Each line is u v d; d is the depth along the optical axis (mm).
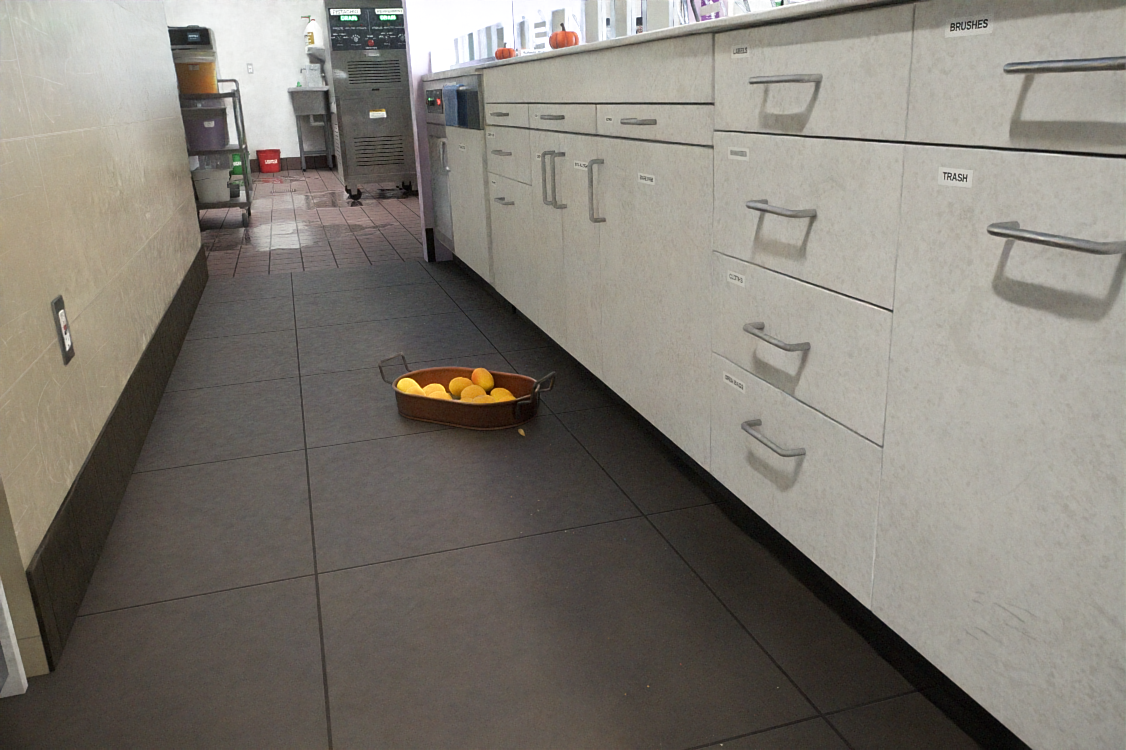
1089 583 833
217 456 2049
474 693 1203
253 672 1266
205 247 5073
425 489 1834
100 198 2041
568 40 2169
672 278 1678
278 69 10277
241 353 2887
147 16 3250
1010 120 856
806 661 1242
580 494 1784
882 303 1080
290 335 3086
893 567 1124
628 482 1830
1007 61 851
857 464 1172
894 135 1021
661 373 1789
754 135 1323
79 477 1543
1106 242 739
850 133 1099
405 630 1351
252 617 1401
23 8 1595
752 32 1292
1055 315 833
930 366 1010
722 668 1234
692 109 1510
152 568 1562
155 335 2497
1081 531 835
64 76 1841
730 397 1505
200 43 8581
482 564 1532
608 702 1175
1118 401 779
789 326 1294
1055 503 861
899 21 989
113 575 1544
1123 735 818
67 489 1488
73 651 1331
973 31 887
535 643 1307
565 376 2526
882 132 1040
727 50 1369
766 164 1300
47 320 1497
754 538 1584
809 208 1206
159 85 3340
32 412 1356
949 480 1003
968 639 1005
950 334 972
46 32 1739
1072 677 867
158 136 3136
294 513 1750
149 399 2284
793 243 1256
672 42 1553
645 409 1901
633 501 1744
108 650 1330
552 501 1758
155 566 1569
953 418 984
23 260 1408
